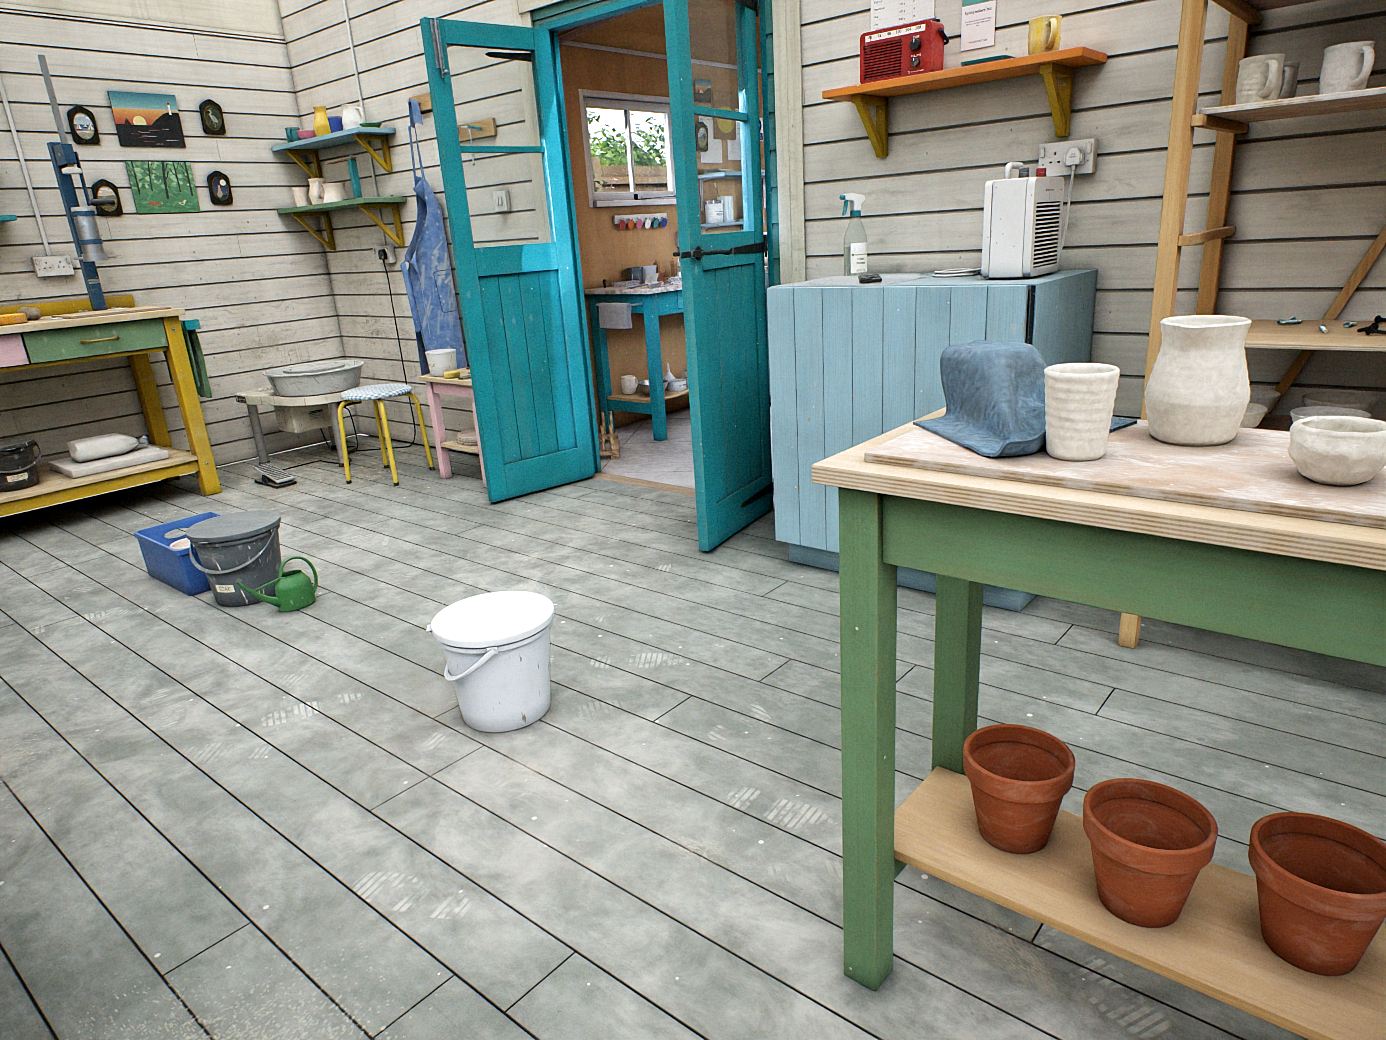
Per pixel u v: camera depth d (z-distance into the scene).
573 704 2.147
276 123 4.786
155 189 4.389
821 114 2.899
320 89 4.673
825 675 2.205
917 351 2.385
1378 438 0.801
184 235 4.530
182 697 2.309
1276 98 1.860
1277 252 2.220
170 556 2.998
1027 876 1.202
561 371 3.903
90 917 1.550
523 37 3.465
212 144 4.562
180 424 4.658
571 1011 1.298
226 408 4.822
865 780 1.191
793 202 3.047
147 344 3.959
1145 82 2.297
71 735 2.158
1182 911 1.126
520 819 1.735
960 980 1.307
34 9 3.928
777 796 1.753
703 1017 1.274
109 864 1.684
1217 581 0.847
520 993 1.335
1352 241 2.120
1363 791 1.656
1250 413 2.006
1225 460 0.941
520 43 3.462
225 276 4.711
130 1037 1.304
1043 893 1.170
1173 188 1.894
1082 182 2.459
